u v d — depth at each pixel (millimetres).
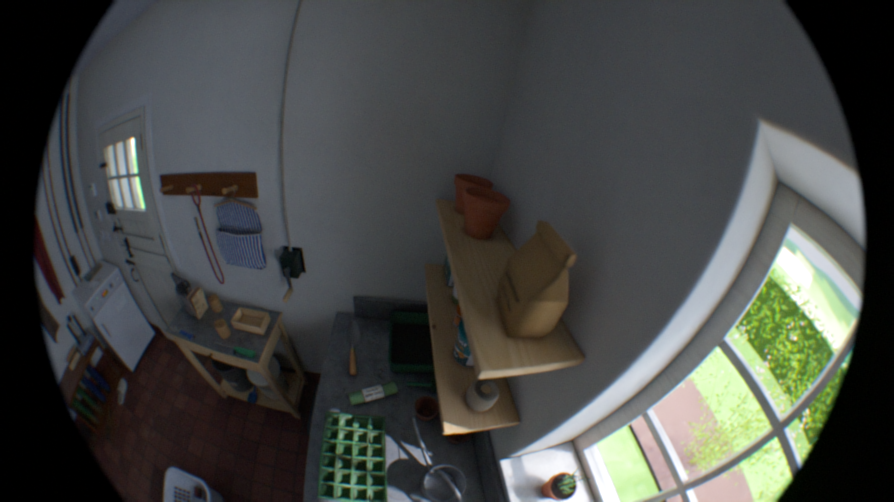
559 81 473
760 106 76
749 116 96
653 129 247
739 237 167
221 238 767
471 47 656
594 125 373
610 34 284
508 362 330
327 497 396
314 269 1022
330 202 876
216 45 428
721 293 237
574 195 436
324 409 702
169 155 580
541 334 375
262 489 664
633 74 261
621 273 311
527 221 616
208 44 408
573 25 383
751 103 87
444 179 898
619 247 319
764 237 174
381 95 708
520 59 678
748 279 204
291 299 1093
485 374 313
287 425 1145
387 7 539
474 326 385
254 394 1149
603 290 343
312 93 656
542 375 465
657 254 250
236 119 625
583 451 494
